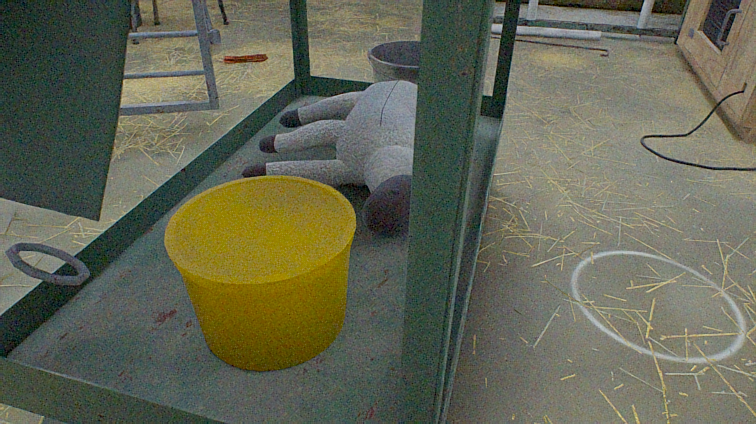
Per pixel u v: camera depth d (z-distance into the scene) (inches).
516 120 65.28
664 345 34.53
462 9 8.89
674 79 78.98
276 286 19.46
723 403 30.81
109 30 8.44
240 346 21.67
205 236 21.54
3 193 12.10
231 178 36.68
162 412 19.26
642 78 79.17
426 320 13.09
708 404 30.74
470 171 11.07
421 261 12.11
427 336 13.39
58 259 41.24
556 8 118.16
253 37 95.44
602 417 29.92
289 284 19.62
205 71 55.57
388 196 29.20
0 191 12.09
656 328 35.81
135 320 25.14
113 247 28.74
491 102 45.53
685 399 31.01
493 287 39.12
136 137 59.85
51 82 9.97
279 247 20.98
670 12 115.26
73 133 10.39
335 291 22.13
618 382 31.98
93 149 10.32
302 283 19.92
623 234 45.05
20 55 9.96
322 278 20.74
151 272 28.12
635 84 76.90
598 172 54.27
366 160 32.93
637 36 99.37
